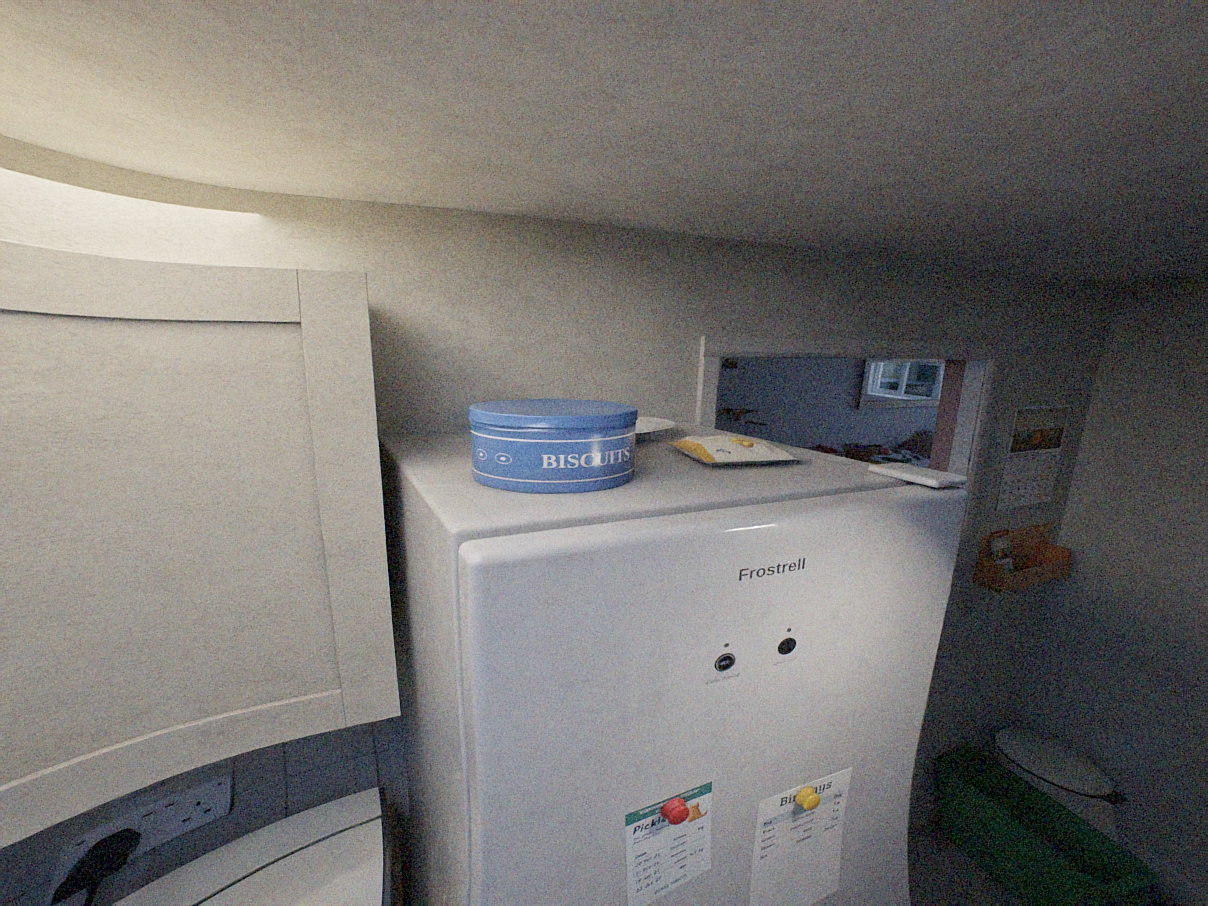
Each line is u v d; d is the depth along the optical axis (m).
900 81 0.490
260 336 0.657
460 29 0.421
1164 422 1.854
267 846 0.963
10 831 0.684
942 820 2.120
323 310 0.670
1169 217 1.040
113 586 0.654
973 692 2.143
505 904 0.567
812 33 0.420
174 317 0.612
